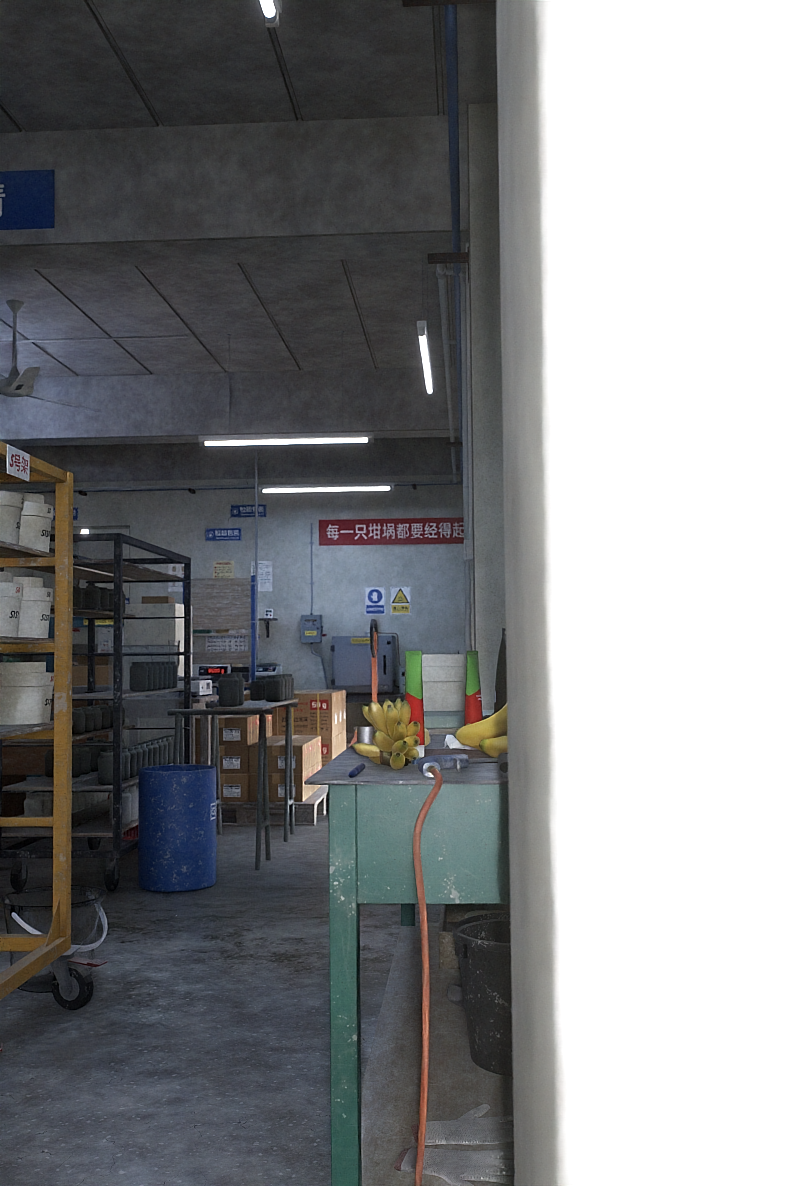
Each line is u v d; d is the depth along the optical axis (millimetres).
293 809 6288
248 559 11298
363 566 11221
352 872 1616
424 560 11186
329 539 11256
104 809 5492
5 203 4922
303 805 6609
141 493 11404
